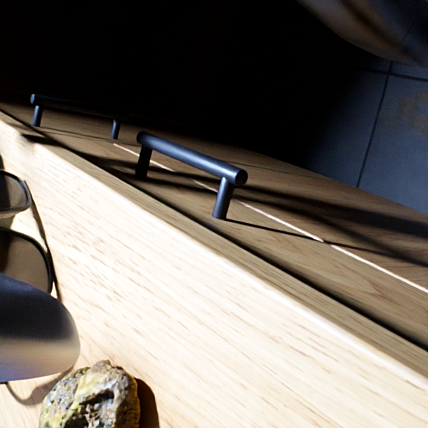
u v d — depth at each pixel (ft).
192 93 5.425
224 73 5.053
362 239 1.428
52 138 1.800
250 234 1.135
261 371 0.649
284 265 0.960
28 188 1.297
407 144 3.508
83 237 1.039
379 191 3.669
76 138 1.958
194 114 5.375
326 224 1.512
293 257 1.035
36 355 0.371
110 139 2.197
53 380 1.125
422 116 3.417
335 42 4.031
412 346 0.563
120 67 6.614
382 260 1.225
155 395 0.820
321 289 0.871
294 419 0.601
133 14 6.479
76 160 1.185
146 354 0.846
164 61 5.843
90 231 1.017
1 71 10.801
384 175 3.643
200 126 5.287
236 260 0.729
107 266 0.958
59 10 8.506
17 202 1.222
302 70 4.289
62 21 8.341
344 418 0.547
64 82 8.007
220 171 1.192
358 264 1.119
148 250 0.858
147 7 6.228
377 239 1.493
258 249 1.026
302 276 0.919
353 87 3.884
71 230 1.084
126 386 0.812
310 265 1.008
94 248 1.001
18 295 0.378
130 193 0.983
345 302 0.833
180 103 5.576
